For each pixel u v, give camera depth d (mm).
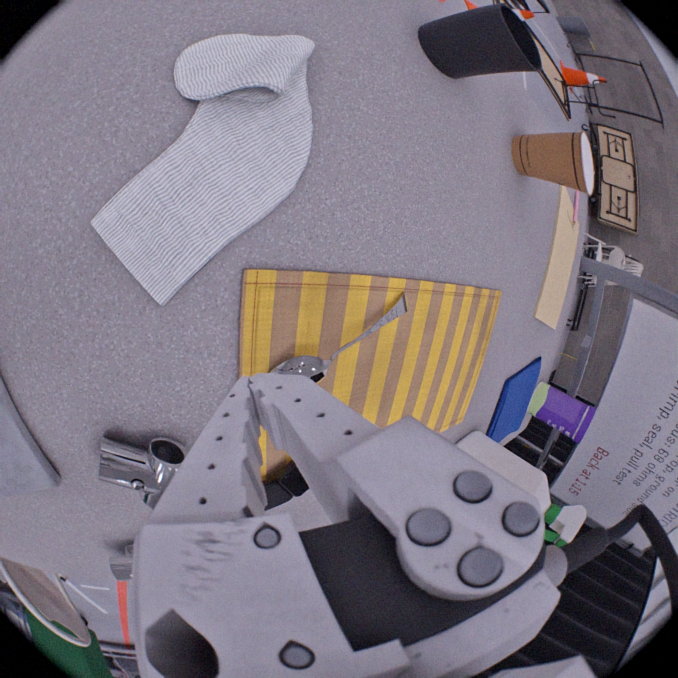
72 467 141
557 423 597
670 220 1806
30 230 87
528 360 548
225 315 184
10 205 69
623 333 594
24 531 98
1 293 82
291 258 196
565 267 538
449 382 359
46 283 106
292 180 172
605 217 2702
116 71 76
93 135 91
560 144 223
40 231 93
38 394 116
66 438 135
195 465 57
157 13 61
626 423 647
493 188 292
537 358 580
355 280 226
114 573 143
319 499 69
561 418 586
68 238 108
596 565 773
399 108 192
